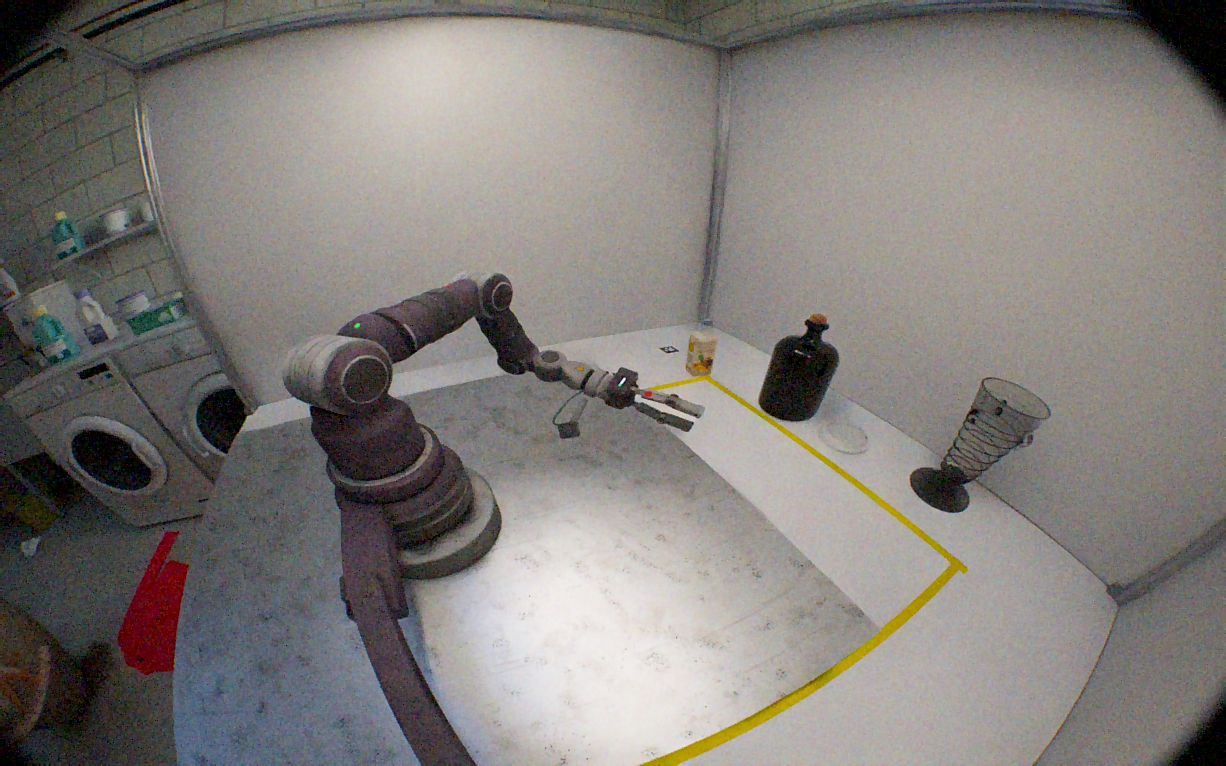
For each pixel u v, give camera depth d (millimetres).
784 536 395
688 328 966
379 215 550
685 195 746
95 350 675
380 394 267
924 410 529
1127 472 226
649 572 364
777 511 445
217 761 114
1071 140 163
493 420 598
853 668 253
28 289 646
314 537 381
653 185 705
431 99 440
